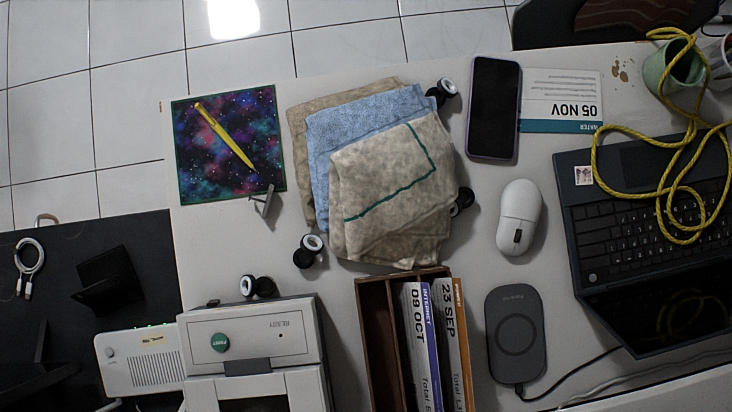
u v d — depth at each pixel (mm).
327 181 862
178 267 917
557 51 945
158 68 1699
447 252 922
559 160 915
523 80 939
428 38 1710
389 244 888
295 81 938
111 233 1119
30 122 1687
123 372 1067
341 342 911
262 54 1704
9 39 1705
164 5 1713
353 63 1703
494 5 1719
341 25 1711
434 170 857
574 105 937
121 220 1121
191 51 1703
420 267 920
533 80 939
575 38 1200
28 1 1714
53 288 1110
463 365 830
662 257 908
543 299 917
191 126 930
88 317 1107
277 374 762
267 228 922
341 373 908
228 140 919
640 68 944
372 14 1714
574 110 936
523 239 895
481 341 913
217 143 929
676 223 903
